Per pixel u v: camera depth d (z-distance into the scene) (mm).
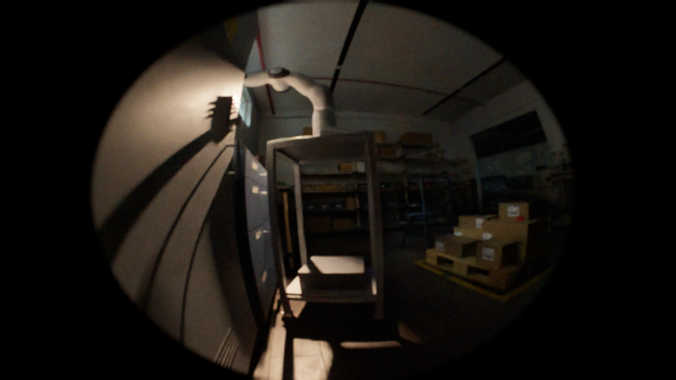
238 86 614
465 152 3857
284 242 2009
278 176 3536
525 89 1942
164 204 256
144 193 207
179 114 282
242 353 365
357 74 2459
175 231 279
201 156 397
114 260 128
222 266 458
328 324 732
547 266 820
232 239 577
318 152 965
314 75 2453
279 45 1700
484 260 961
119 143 149
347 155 1056
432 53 1807
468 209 3904
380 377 346
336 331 669
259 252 813
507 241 919
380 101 3346
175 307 211
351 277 759
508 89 2286
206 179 427
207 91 378
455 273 1172
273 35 1498
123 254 146
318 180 3646
